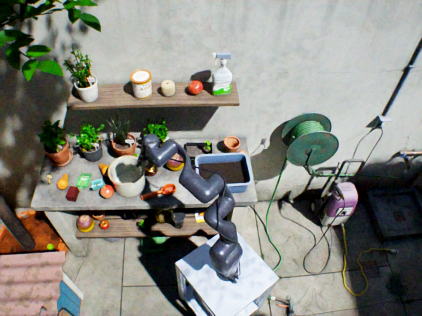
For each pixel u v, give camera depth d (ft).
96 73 5.986
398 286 8.450
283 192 9.710
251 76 6.390
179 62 5.999
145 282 8.196
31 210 8.795
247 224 9.451
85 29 5.268
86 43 5.476
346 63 6.283
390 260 8.941
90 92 5.675
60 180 6.370
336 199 8.090
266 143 7.960
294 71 6.366
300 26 5.597
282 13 5.382
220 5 5.195
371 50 6.067
